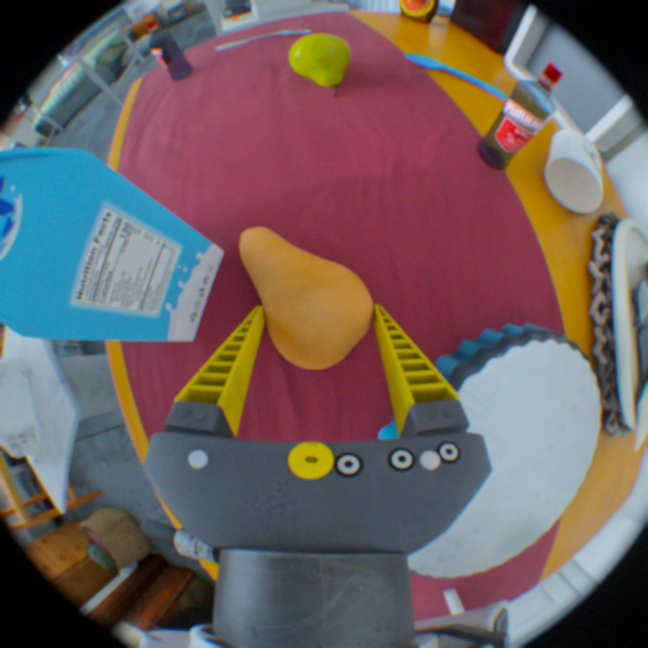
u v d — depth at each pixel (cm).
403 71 21.9
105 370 41.8
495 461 15.7
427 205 20.7
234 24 38.7
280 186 21.6
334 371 20.5
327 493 5.7
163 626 35.4
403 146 21.2
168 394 21.2
